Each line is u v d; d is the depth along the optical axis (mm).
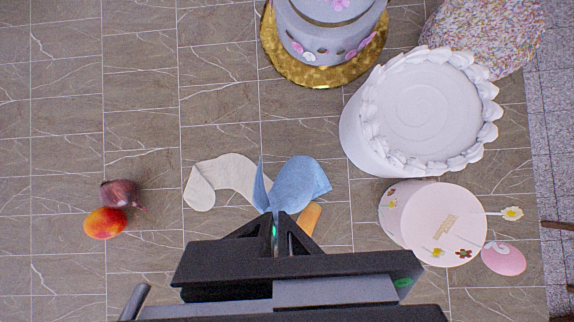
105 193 423
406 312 56
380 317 55
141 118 499
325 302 61
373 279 66
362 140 350
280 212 123
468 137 327
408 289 75
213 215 478
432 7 464
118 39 510
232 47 490
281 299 63
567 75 1151
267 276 66
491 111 312
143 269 484
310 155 469
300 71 466
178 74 497
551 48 1162
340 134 454
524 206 436
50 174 508
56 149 510
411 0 467
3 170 517
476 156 305
